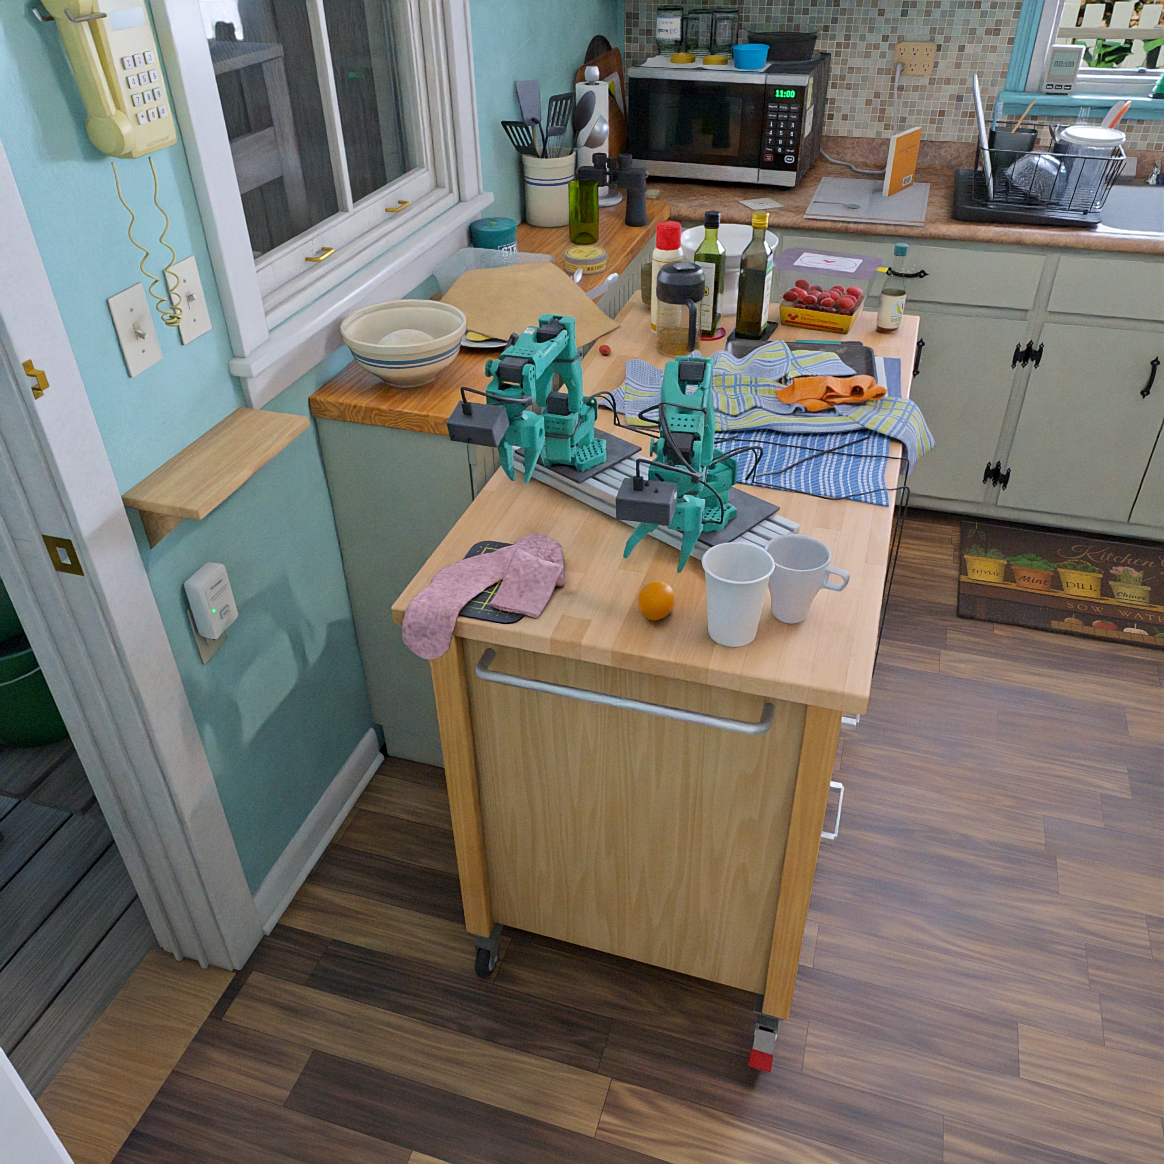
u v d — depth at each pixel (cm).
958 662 264.5
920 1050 179.8
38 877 213.3
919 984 190.1
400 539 200.3
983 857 213.6
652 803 155.9
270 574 184.3
